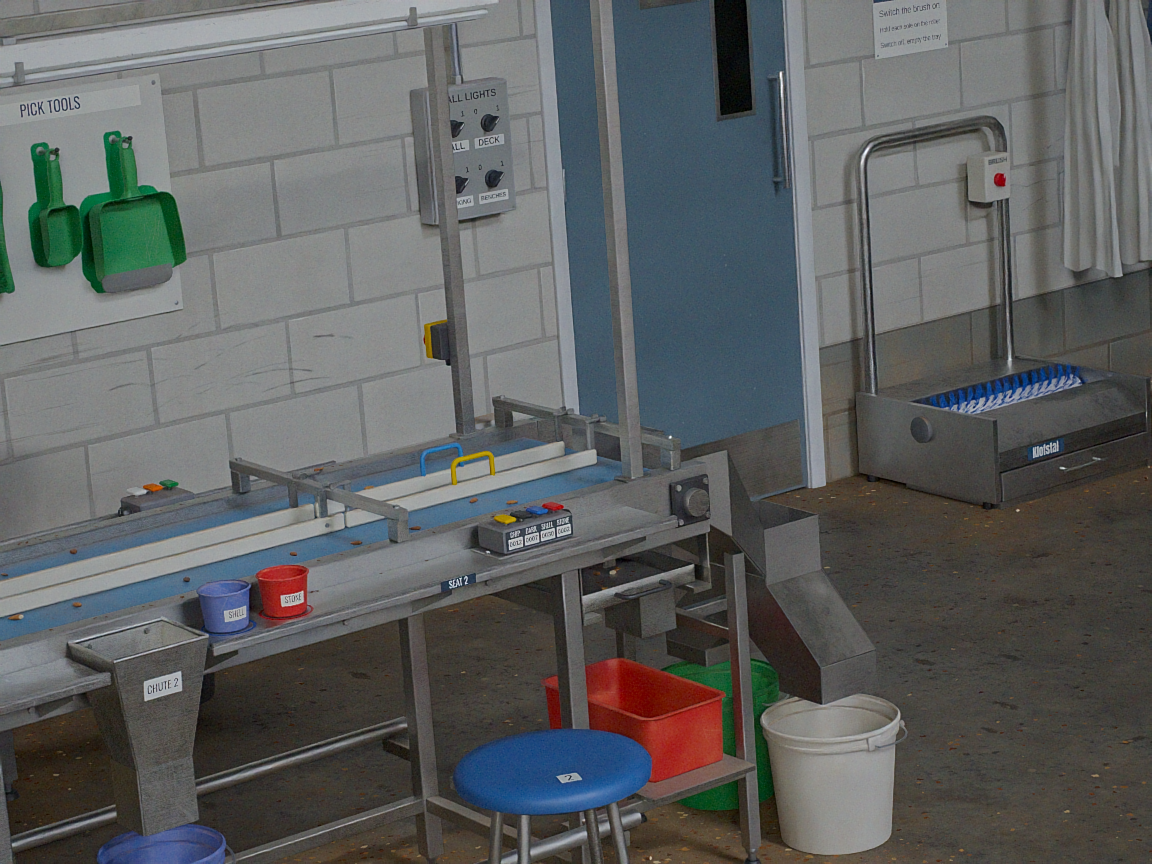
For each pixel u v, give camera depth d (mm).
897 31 8884
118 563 5355
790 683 6125
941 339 9192
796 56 8646
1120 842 6079
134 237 7383
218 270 7596
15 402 7303
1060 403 8764
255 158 7615
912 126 8988
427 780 6109
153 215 7413
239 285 7640
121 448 7502
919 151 9018
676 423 8597
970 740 6725
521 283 8185
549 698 6143
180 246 7409
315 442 7853
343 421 7897
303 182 7711
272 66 7604
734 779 6007
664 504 5665
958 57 9059
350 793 6675
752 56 8561
